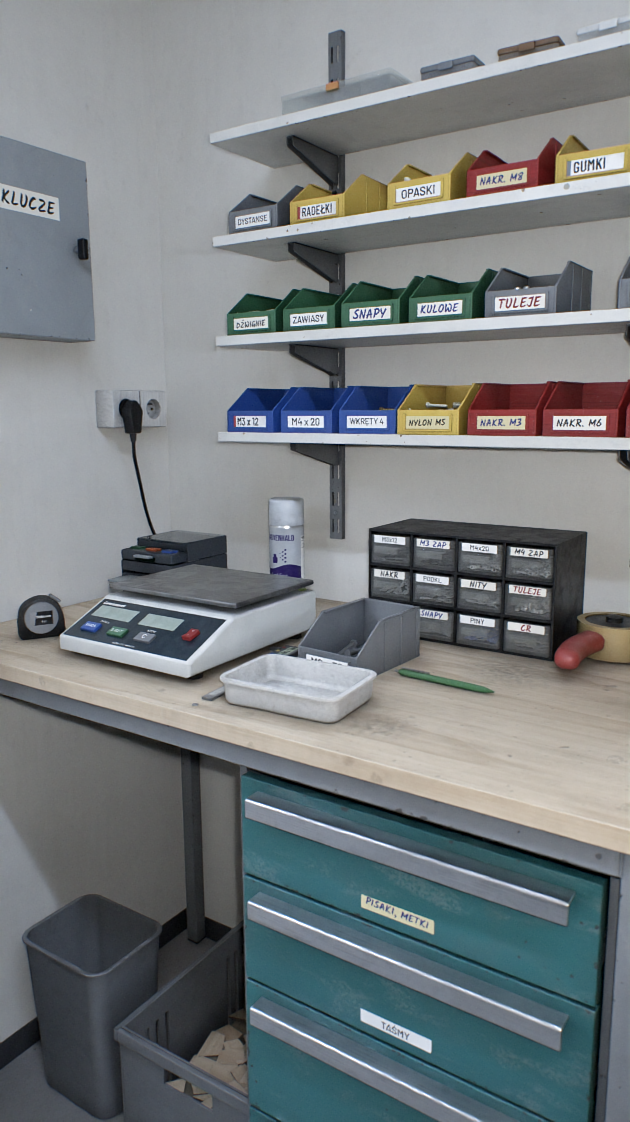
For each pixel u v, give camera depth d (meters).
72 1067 1.429
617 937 0.740
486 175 1.103
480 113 1.206
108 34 1.514
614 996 0.750
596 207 1.110
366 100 1.174
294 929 0.955
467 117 1.223
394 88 1.148
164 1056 1.276
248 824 1.003
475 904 0.842
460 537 1.226
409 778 0.825
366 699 1.009
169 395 1.720
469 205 1.115
